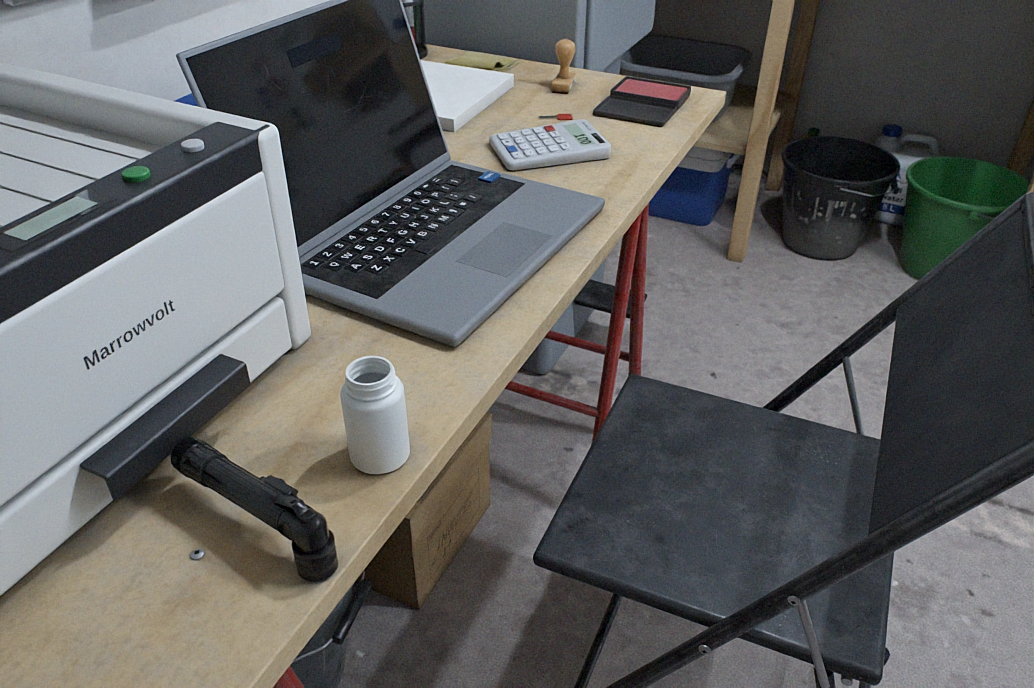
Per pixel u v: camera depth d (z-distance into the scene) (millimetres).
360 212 949
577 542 986
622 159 1119
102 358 564
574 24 1414
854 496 1046
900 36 2401
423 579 1416
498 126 1211
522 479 1687
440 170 1053
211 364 658
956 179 2328
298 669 1155
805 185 2254
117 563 577
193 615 543
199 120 666
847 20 2439
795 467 1087
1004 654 1370
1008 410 679
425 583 1430
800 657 877
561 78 1326
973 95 2400
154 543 591
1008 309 788
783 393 1179
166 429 600
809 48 2483
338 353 771
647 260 2382
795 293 2244
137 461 582
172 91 1161
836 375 1960
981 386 739
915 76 2440
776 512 1024
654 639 1391
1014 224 898
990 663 1357
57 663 515
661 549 978
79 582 564
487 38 1499
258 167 656
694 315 2159
